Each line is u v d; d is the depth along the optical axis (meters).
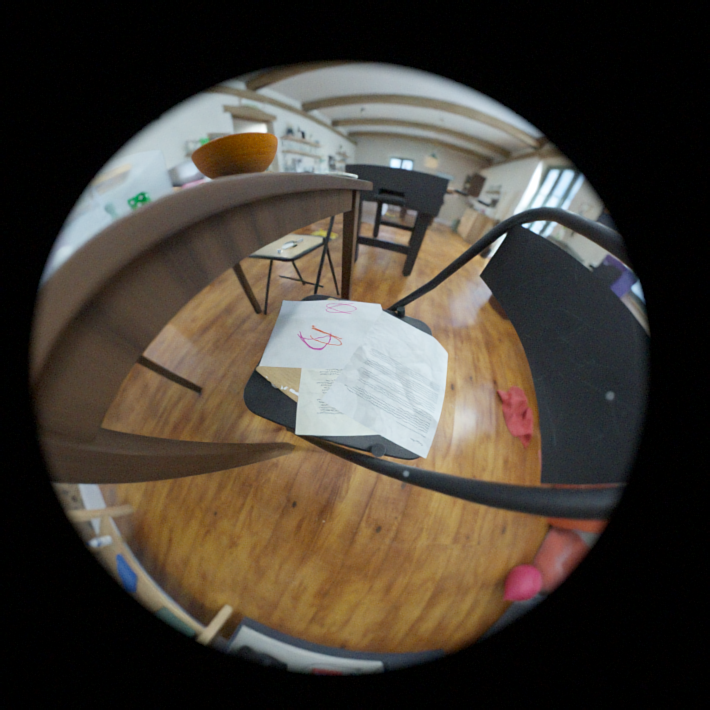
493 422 0.644
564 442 0.051
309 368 0.288
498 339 0.963
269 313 1.011
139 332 0.067
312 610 0.223
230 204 0.067
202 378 0.755
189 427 0.610
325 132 1.535
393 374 0.286
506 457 0.539
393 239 1.957
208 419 0.643
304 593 0.275
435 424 0.241
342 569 0.348
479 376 0.789
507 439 0.587
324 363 0.293
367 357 0.301
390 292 1.152
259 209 0.117
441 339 0.923
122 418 0.558
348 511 0.484
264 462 0.571
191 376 0.759
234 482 0.512
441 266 1.549
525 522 0.323
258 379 0.279
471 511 0.434
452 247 2.160
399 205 0.709
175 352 0.850
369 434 0.235
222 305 1.087
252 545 0.377
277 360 0.296
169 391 0.700
